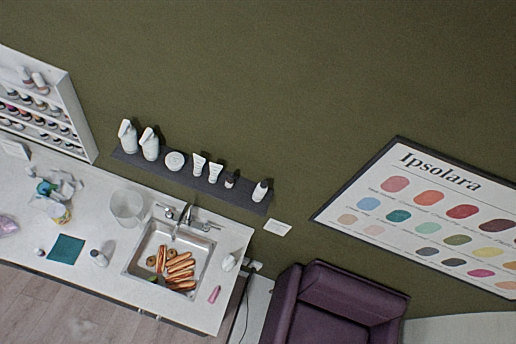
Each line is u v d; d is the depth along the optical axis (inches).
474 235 44.31
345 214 50.51
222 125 41.91
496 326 62.37
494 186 35.54
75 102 46.94
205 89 37.36
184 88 38.36
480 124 29.86
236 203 48.90
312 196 49.55
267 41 29.59
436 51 25.61
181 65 35.44
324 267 67.99
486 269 50.85
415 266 58.32
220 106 38.97
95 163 65.07
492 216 39.83
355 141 36.72
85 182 67.80
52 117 49.65
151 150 46.40
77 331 85.77
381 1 23.85
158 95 40.98
